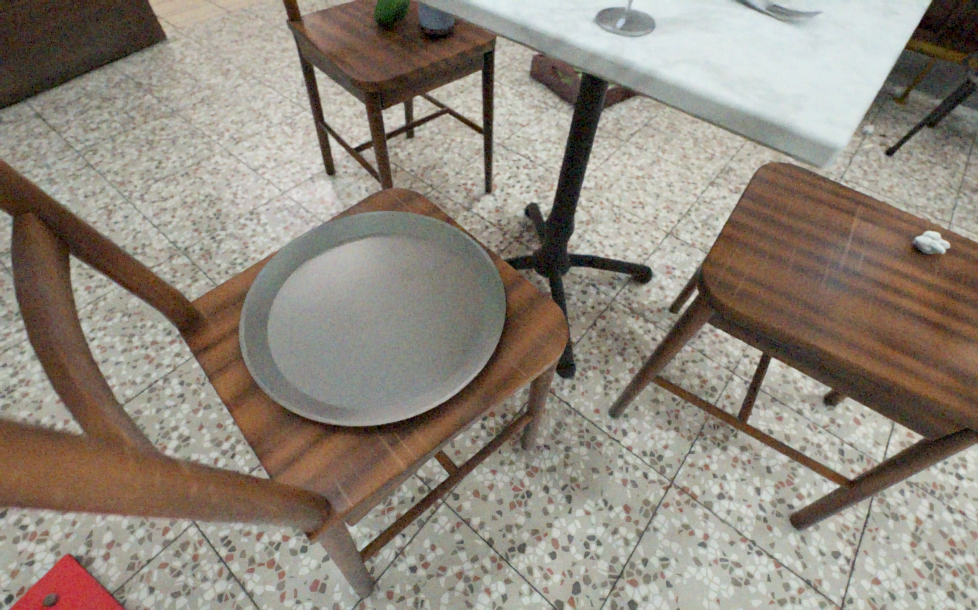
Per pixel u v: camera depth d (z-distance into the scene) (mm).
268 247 1202
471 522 821
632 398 859
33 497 164
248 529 801
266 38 1908
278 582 755
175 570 760
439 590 757
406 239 613
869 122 1691
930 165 1540
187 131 1495
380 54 928
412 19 1034
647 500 856
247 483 287
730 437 936
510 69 1828
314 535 400
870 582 788
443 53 941
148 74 1699
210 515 259
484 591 759
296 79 1719
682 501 857
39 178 1330
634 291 1160
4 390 937
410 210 652
